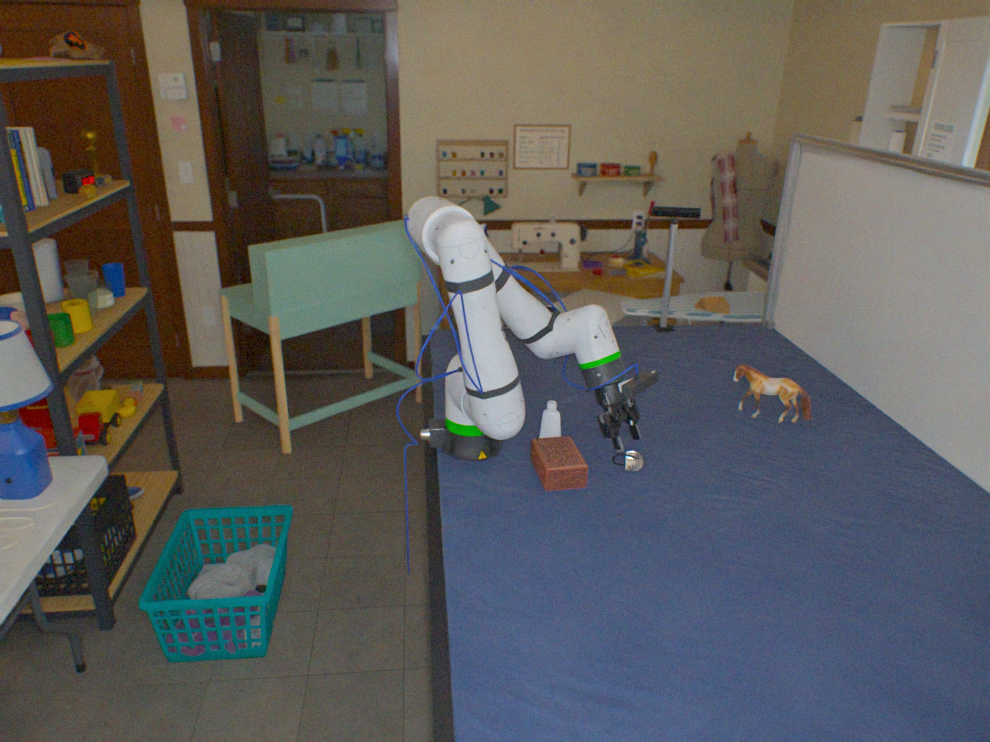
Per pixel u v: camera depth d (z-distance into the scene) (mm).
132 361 4462
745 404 2223
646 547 1568
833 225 2430
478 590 1434
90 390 2958
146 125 3954
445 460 1888
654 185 4371
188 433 3896
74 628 2344
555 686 1219
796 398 2268
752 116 4275
